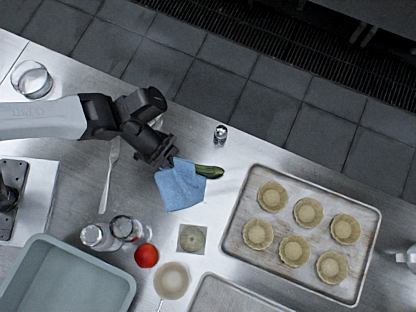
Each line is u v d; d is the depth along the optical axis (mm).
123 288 869
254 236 903
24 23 1968
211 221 919
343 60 1950
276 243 904
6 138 582
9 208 887
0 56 1028
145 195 933
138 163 954
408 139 1839
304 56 1952
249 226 902
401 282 890
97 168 948
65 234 903
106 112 663
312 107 1874
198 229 890
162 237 906
